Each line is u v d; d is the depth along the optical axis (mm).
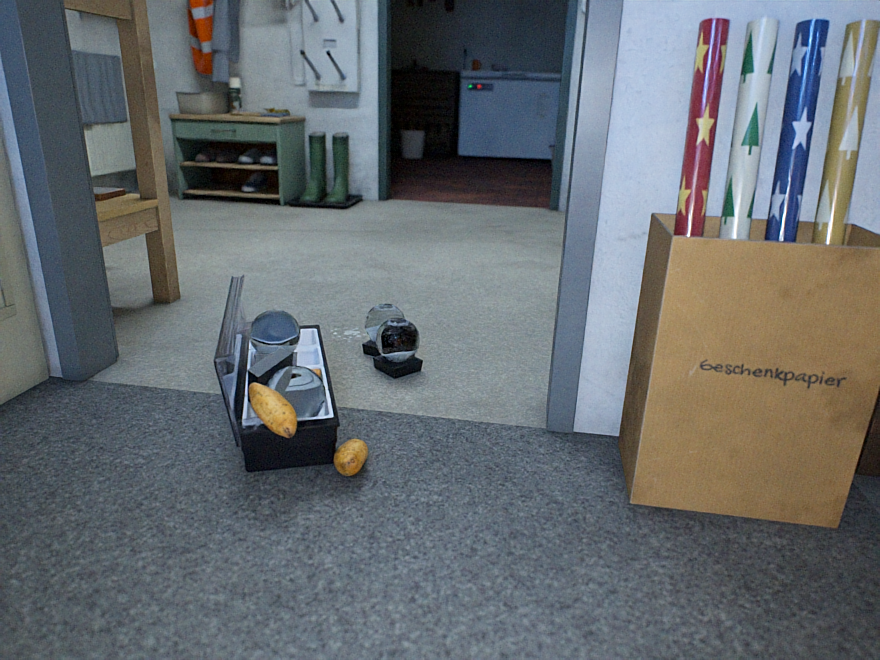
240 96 3641
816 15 905
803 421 888
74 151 1242
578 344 1119
